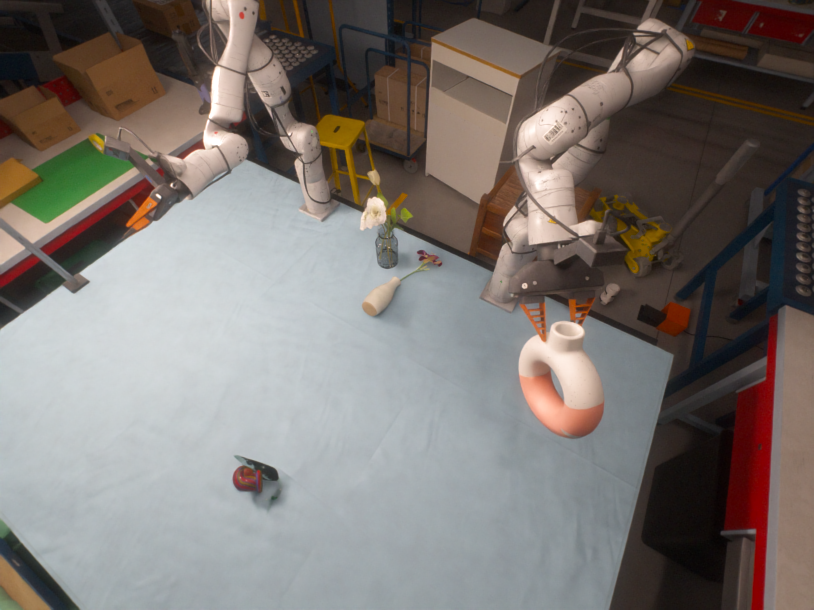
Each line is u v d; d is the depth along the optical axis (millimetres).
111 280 1273
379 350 1128
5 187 1482
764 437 1068
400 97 2864
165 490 920
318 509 897
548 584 818
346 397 1048
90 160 1653
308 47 2265
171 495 914
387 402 1041
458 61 2151
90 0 2665
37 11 2003
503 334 1158
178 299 1230
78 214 1479
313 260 1321
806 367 1117
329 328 1170
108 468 947
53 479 934
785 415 1038
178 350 1128
